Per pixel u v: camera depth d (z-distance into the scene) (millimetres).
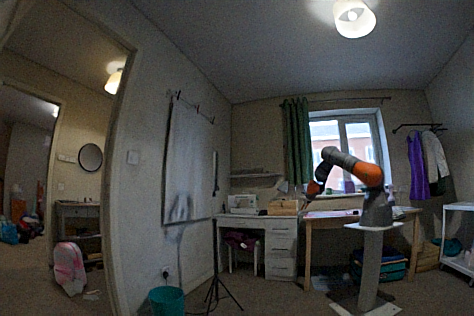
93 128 2033
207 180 1966
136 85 1117
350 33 1063
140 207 1137
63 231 1303
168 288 1094
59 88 1455
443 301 650
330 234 2112
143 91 1187
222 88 2382
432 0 598
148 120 1249
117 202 944
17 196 1951
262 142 2591
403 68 1580
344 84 2162
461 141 1233
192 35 1412
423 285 988
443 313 537
